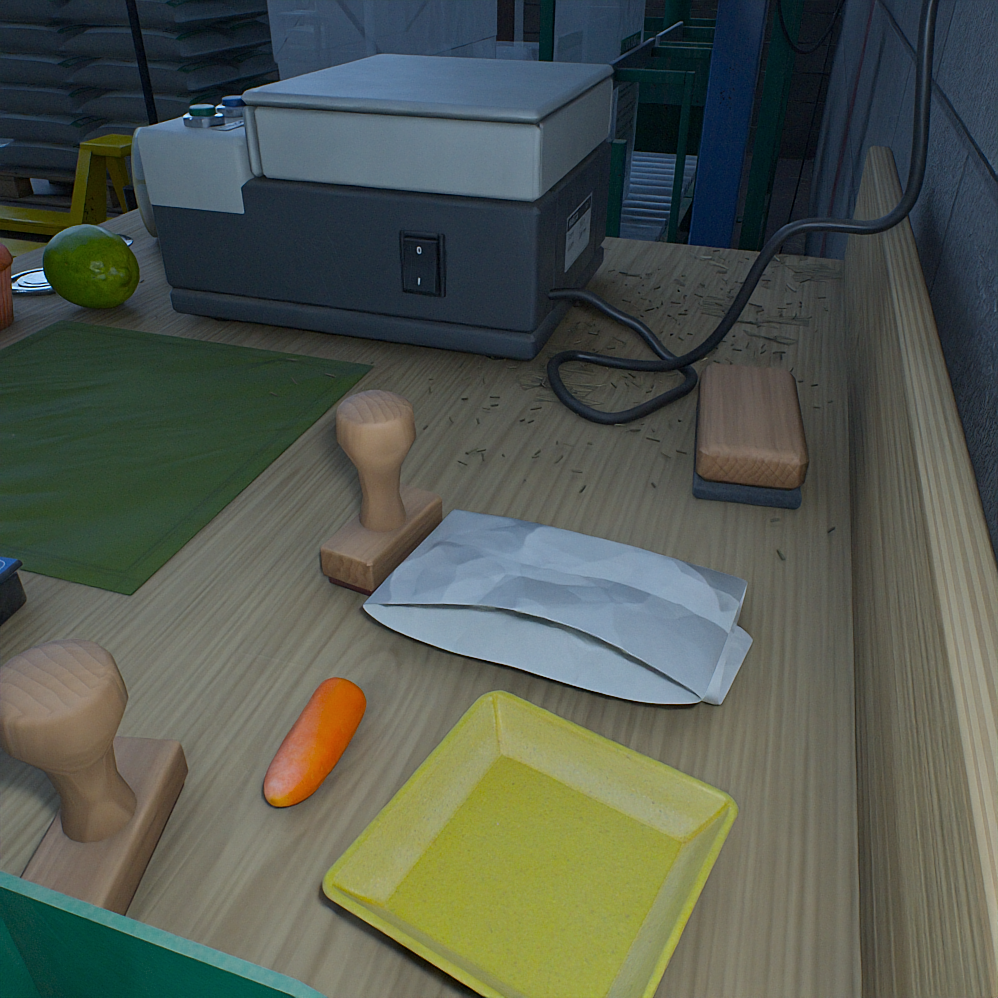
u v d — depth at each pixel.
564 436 0.474
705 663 0.296
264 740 0.296
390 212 0.515
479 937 0.233
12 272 0.692
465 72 0.579
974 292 0.458
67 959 0.177
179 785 0.271
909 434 0.297
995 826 0.164
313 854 0.260
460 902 0.242
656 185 2.747
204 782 0.281
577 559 0.341
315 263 0.548
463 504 0.418
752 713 0.307
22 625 0.344
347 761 0.289
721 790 0.256
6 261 0.579
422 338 0.552
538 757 0.280
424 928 0.235
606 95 0.609
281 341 0.581
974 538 0.242
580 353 0.548
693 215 1.685
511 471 0.443
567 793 0.272
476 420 0.489
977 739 0.181
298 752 0.270
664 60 3.217
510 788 0.274
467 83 0.538
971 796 0.171
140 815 0.248
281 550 0.386
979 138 0.516
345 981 0.228
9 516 0.405
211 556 0.382
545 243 0.512
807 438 0.474
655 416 0.495
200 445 0.462
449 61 0.627
